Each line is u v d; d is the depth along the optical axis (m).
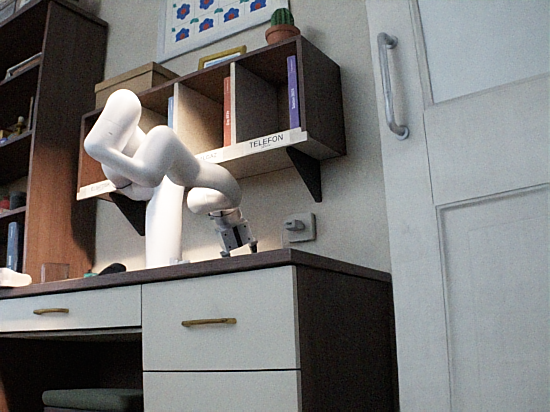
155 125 2.108
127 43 2.457
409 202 1.103
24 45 2.602
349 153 1.789
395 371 1.583
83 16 2.421
